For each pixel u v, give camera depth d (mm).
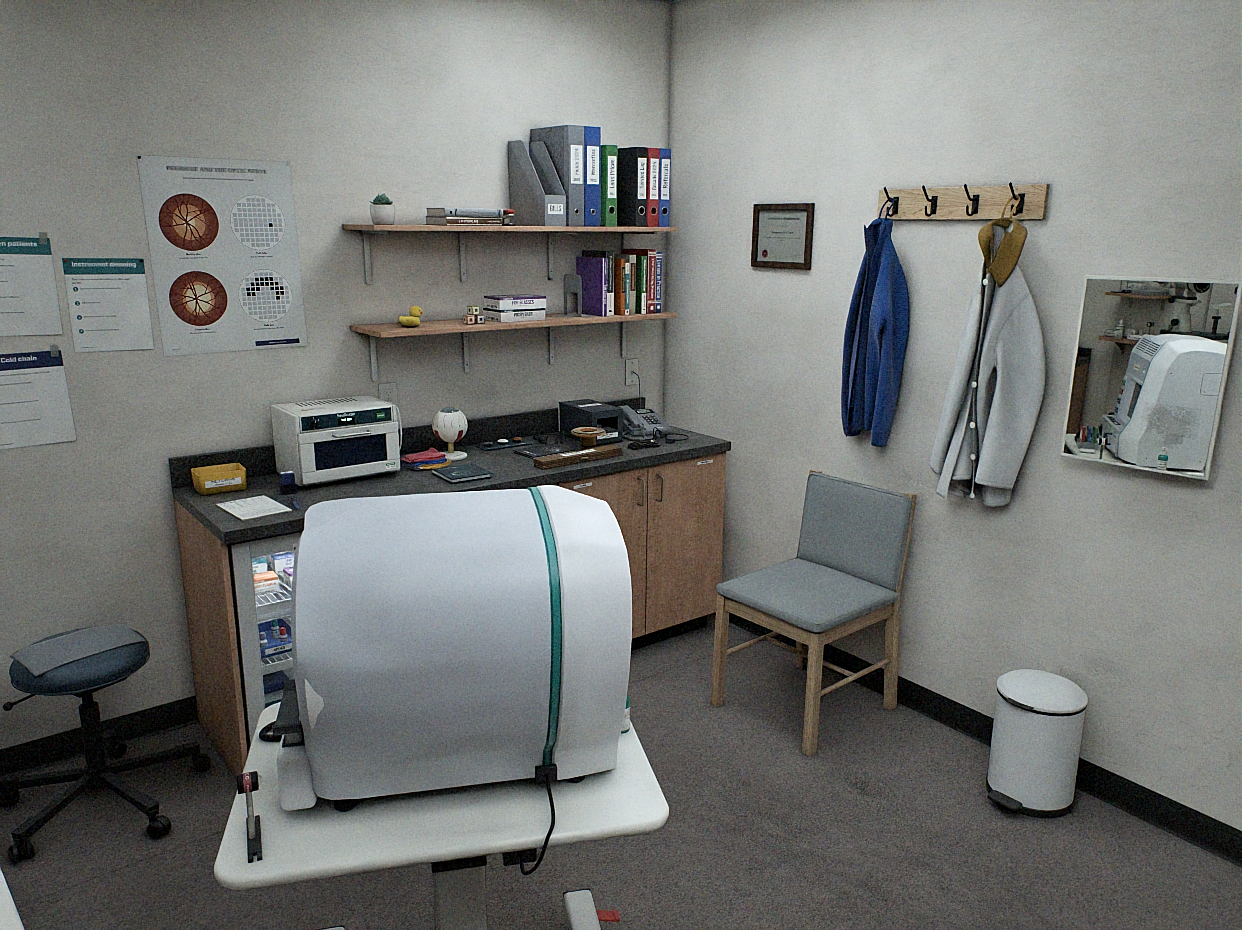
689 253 4111
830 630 3151
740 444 4035
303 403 3295
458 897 1898
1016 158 2897
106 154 2870
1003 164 2932
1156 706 2813
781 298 3728
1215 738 2699
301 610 1490
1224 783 2700
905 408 3344
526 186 3588
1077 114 2740
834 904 2509
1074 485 2903
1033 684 2879
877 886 2578
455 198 3568
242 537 2760
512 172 3650
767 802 2937
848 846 2738
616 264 3848
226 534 2731
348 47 3225
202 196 3046
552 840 1652
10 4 2669
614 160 3655
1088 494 2873
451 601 1508
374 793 1704
